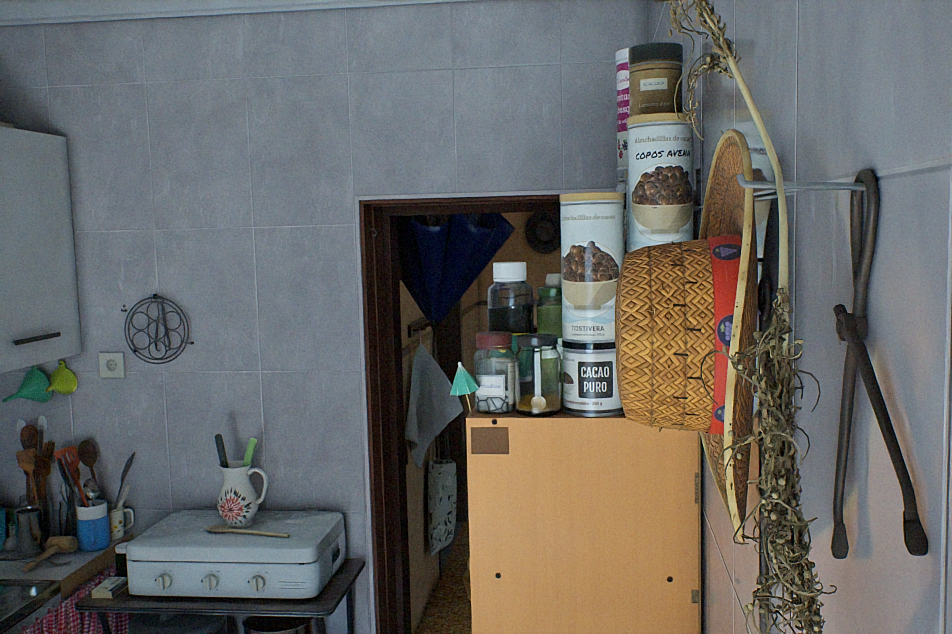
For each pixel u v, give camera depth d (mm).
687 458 1409
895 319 496
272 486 3015
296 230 2915
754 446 947
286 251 2926
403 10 2803
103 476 3083
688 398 851
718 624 1259
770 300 828
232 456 3021
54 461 3099
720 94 1168
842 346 603
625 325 849
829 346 637
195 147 2927
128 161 2958
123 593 2735
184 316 2943
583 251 1406
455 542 5423
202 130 2918
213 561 2651
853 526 584
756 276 768
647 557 1433
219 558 2648
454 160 2832
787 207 770
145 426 3046
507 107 2796
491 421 1440
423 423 4314
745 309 735
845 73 589
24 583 2670
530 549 1454
